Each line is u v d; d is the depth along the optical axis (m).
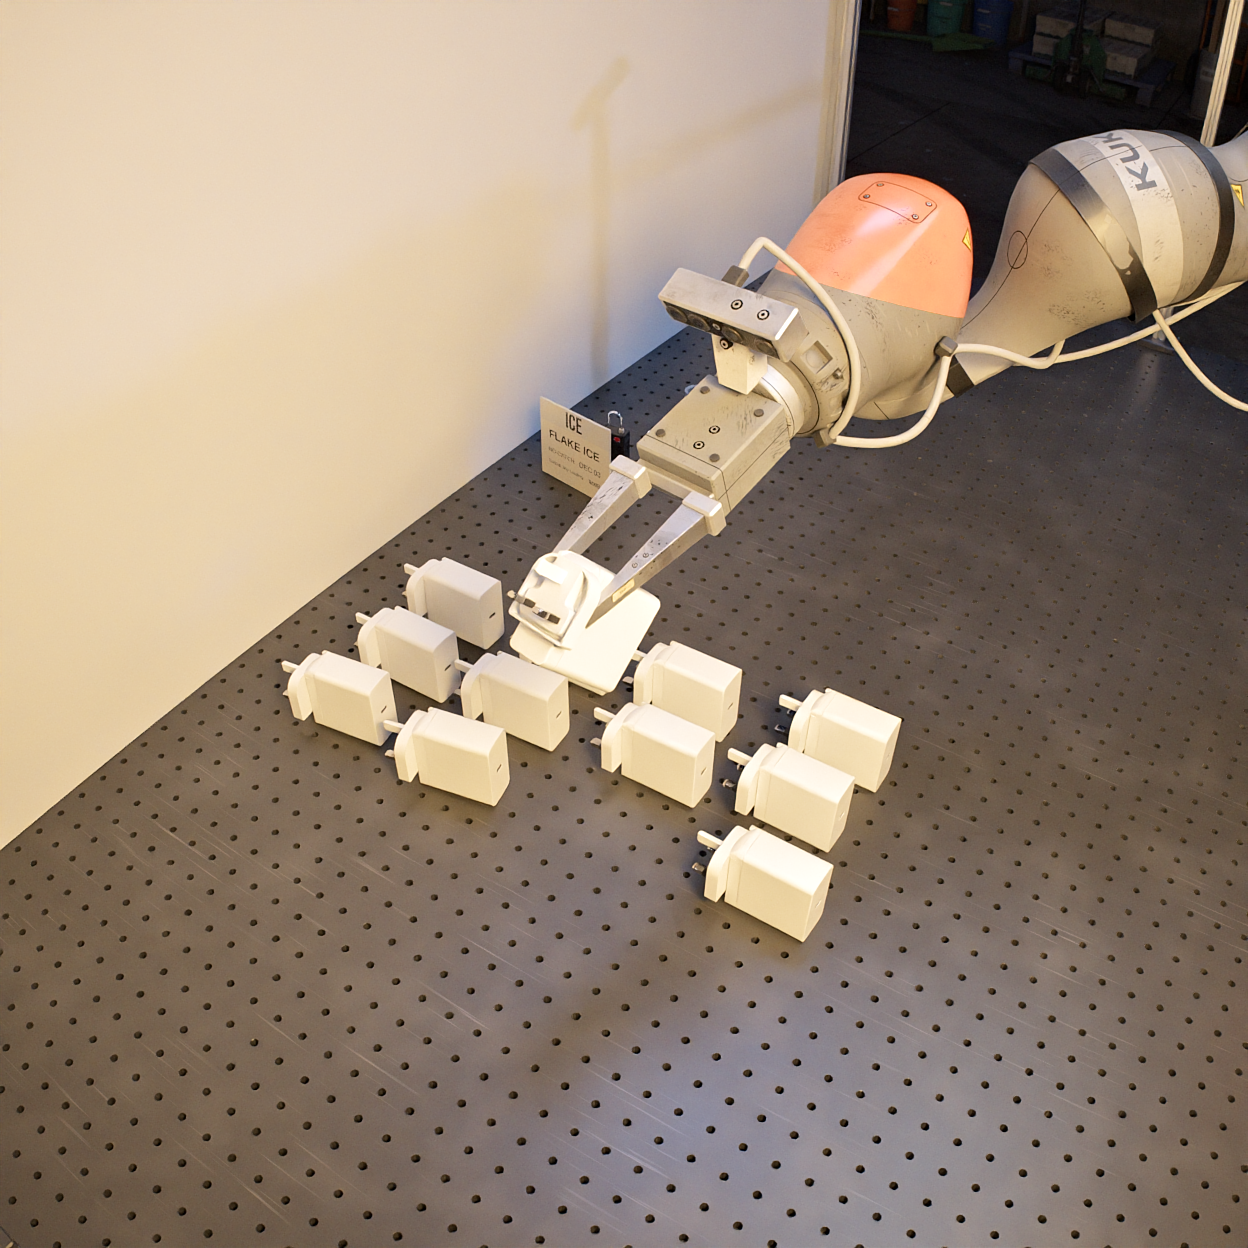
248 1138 0.703
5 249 0.687
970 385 0.802
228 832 0.903
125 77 0.709
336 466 1.086
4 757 0.850
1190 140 0.713
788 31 1.517
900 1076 0.750
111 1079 0.727
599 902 0.862
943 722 1.013
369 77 0.911
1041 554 1.209
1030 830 0.917
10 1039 0.743
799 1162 0.702
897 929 0.844
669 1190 0.699
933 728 1.007
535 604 0.652
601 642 0.677
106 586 0.888
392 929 0.838
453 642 1.001
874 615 1.124
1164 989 0.796
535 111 1.124
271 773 0.953
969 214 4.562
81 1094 0.716
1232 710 1.026
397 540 1.206
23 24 0.621
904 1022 0.783
